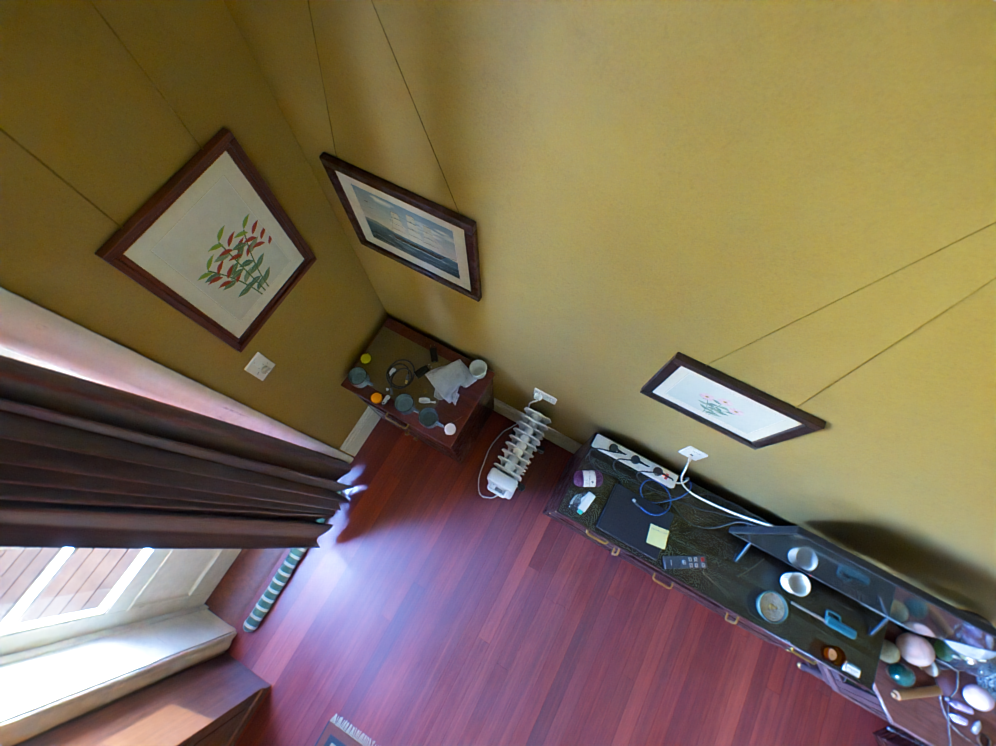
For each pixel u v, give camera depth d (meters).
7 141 0.732
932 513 1.226
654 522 1.809
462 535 2.579
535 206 0.975
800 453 1.316
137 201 0.954
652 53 0.591
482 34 0.692
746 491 1.816
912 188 0.571
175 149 0.974
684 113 0.637
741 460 1.577
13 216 0.783
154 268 1.043
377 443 2.772
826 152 0.587
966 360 0.750
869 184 0.593
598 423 2.040
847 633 1.685
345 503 2.649
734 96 0.585
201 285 1.181
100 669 1.650
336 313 1.847
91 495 1.042
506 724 2.262
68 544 1.048
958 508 1.140
